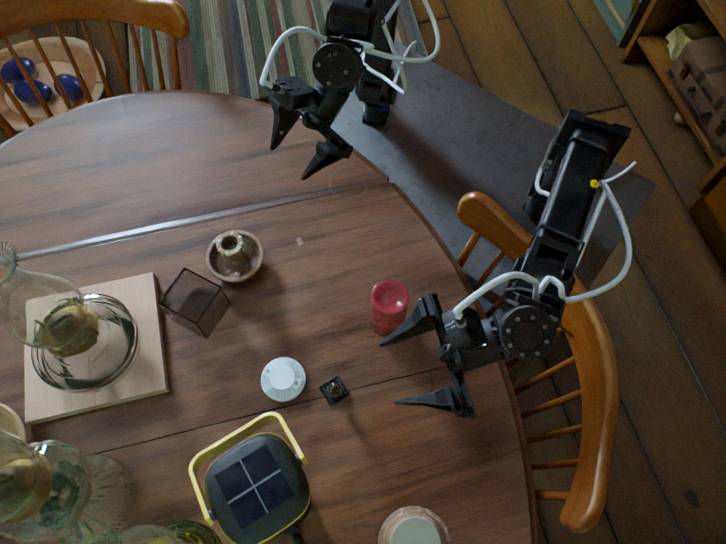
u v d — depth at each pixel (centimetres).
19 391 99.4
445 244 112.2
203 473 93.7
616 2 228.2
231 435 78.6
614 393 87.7
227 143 121.8
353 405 98.4
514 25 239.2
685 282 189.5
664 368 177.2
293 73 226.8
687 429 169.4
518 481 93.2
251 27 237.6
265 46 233.1
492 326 75.0
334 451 95.2
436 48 97.6
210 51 232.0
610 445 85.5
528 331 66.9
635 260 193.2
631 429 169.4
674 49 211.9
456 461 94.5
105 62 230.6
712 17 178.6
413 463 94.3
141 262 109.9
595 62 230.4
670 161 210.0
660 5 206.0
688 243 195.7
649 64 229.9
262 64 229.0
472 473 93.7
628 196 126.1
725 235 187.5
